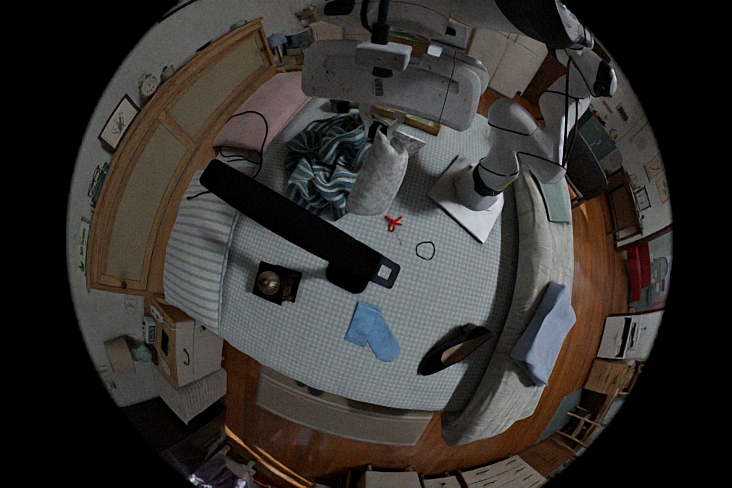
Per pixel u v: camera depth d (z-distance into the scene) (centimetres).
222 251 51.2
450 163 67.5
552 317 37.1
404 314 54.1
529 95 160.6
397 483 45.1
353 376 48.8
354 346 51.8
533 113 162.1
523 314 42.7
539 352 35.1
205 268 46.4
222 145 65.9
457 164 65.7
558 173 25.1
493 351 50.0
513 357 35.6
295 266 57.5
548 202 48.7
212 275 47.6
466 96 13.6
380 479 50.1
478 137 72.1
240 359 92.8
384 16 6.0
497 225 61.6
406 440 77.8
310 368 49.6
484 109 150.9
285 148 69.1
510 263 58.0
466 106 14.4
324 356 50.8
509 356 39.4
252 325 52.2
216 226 50.3
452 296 55.5
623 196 87.0
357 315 53.4
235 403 81.3
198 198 49.5
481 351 50.4
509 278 56.6
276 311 53.8
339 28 114.9
